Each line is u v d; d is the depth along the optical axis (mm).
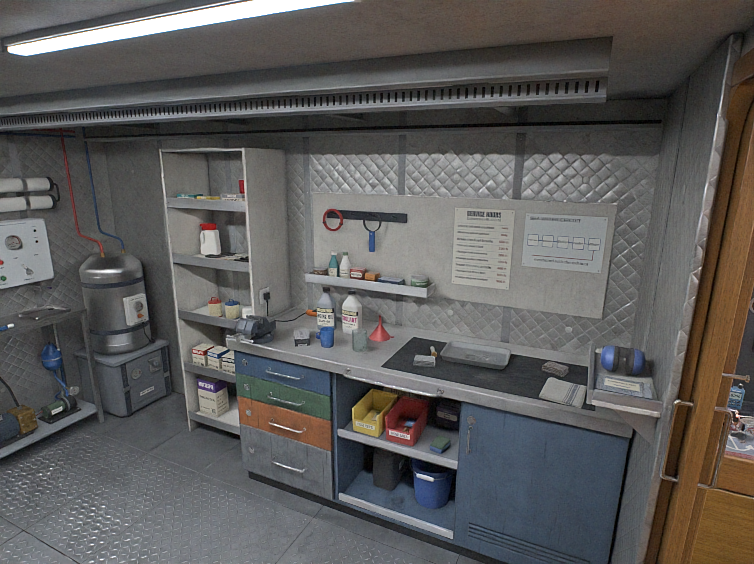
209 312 2871
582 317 2209
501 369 2078
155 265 3424
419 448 2169
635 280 2074
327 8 847
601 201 2062
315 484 2375
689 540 1237
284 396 2329
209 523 2322
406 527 2208
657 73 1393
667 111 1829
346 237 2650
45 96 1862
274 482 2579
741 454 1600
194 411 3125
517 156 2169
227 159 2909
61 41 967
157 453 2881
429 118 2309
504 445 1868
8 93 1877
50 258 3004
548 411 1735
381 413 2245
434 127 2153
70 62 1302
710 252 1072
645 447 1383
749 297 1061
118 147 3313
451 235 2380
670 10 830
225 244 3079
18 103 1949
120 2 814
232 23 940
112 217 3491
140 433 3093
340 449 2319
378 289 2486
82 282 3147
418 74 1201
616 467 1694
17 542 2179
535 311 2298
